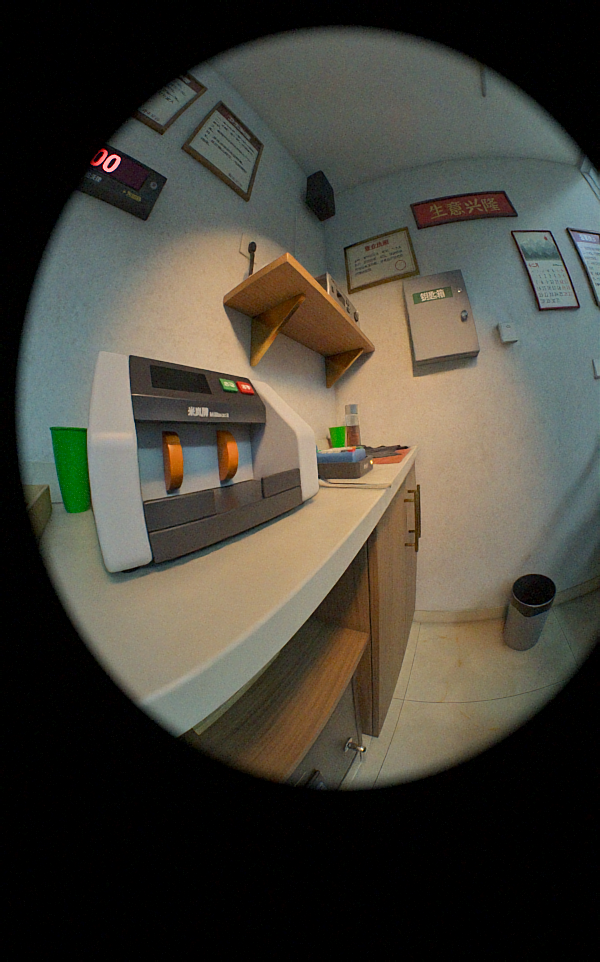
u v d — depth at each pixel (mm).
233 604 90
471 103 432
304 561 144
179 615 68
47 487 82
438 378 932
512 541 715
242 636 69
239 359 583
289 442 278
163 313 359
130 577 79
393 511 458
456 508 859
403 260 1009
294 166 923
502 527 749
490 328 824
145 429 170
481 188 798
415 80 404
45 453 107
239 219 569
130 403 116
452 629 736
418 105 553
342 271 1179
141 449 163
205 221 442
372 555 331
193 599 85
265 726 117
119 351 265
